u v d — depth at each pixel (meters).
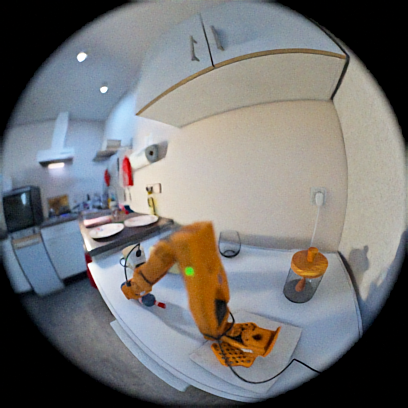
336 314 0.095
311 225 0.438
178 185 0.828
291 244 0.501
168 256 0.115
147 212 1.096
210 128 0.636
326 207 0.389
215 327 0.106
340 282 0.176
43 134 0.727
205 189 0.720
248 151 0.554
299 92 0.295
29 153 0.560
